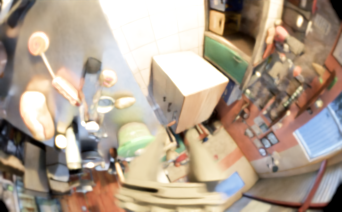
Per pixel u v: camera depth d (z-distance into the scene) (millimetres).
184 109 1145
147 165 85
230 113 2799
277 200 807
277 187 1181
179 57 1445
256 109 1830
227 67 1399
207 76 1201
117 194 63
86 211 1829
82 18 218
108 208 2004
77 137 457
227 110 2882
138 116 682
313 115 646
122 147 564
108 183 2484
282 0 401
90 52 308
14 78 155
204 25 1381
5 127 467
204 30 1449
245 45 1123
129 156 669
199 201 54
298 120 931
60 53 246
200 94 1083
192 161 101
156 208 57
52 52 225
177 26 1252
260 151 2003
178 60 1388
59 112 379
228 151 2994
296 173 932
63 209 1736
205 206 56
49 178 954
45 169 982
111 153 786
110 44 327
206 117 1682
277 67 1063
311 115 682
